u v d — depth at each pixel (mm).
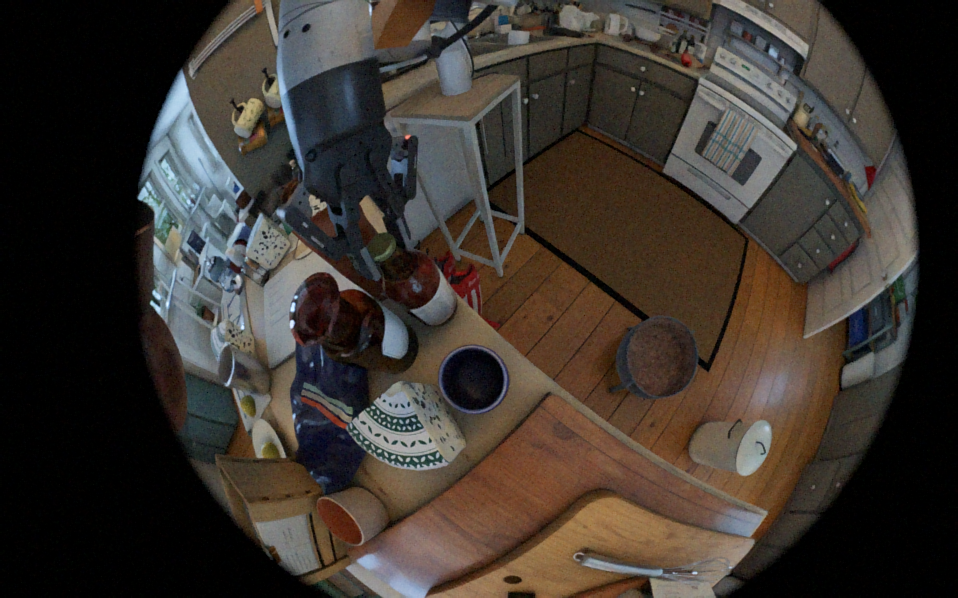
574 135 2006
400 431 174
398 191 202
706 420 893
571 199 1613
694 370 800
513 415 263
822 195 704
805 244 989
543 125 1568
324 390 231
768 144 865
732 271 1323
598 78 1558
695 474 736
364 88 103
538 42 1065
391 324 239
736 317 1169
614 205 1589
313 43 59
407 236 216
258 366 226
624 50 1243
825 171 582
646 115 1531
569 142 1947
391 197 184
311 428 184
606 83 1549
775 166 933
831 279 867
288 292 330
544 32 1279
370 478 200
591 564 99
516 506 177
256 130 337
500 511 173
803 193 845
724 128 1049
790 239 1100
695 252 1401
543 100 1386
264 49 202
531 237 1470
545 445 216
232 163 335
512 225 1519
